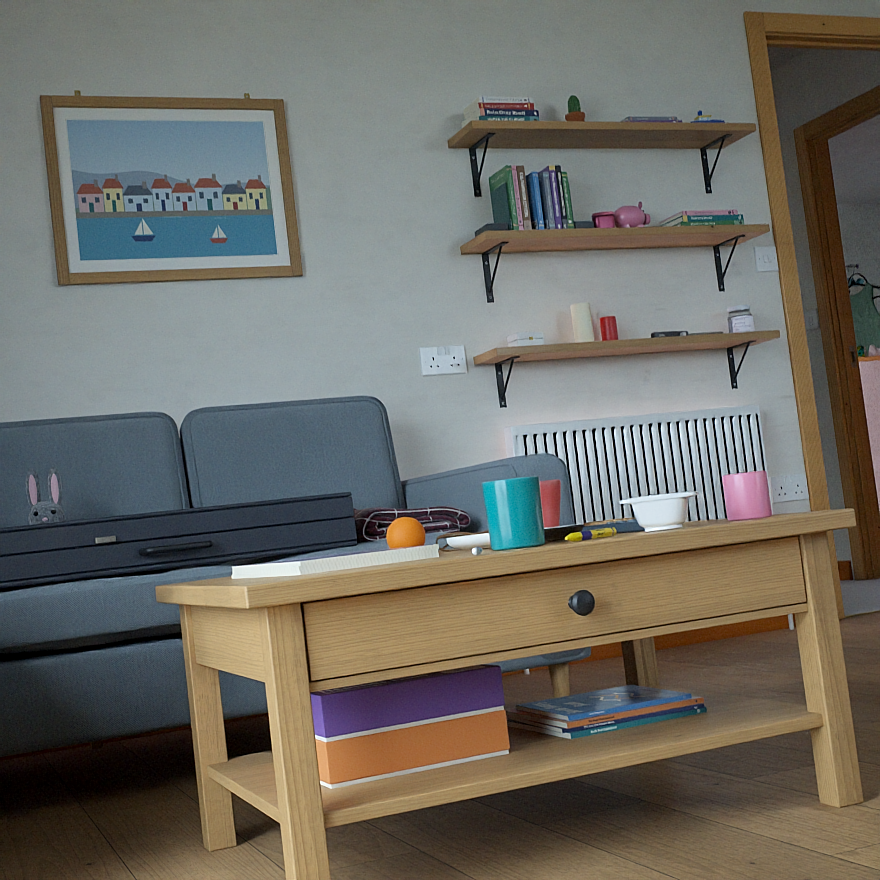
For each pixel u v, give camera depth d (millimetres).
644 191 4229
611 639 1757
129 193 3598
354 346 3804
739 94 4410
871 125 7310
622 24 4265
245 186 3723
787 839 1722
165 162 3645
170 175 3646
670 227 4026
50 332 3489
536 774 1696
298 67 3830
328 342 3775
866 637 3756
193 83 3707
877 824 1744
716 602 1819
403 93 3947
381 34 3941
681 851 1724
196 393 3617
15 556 2556
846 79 5667
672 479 4047
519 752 1843
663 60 4310
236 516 2726
